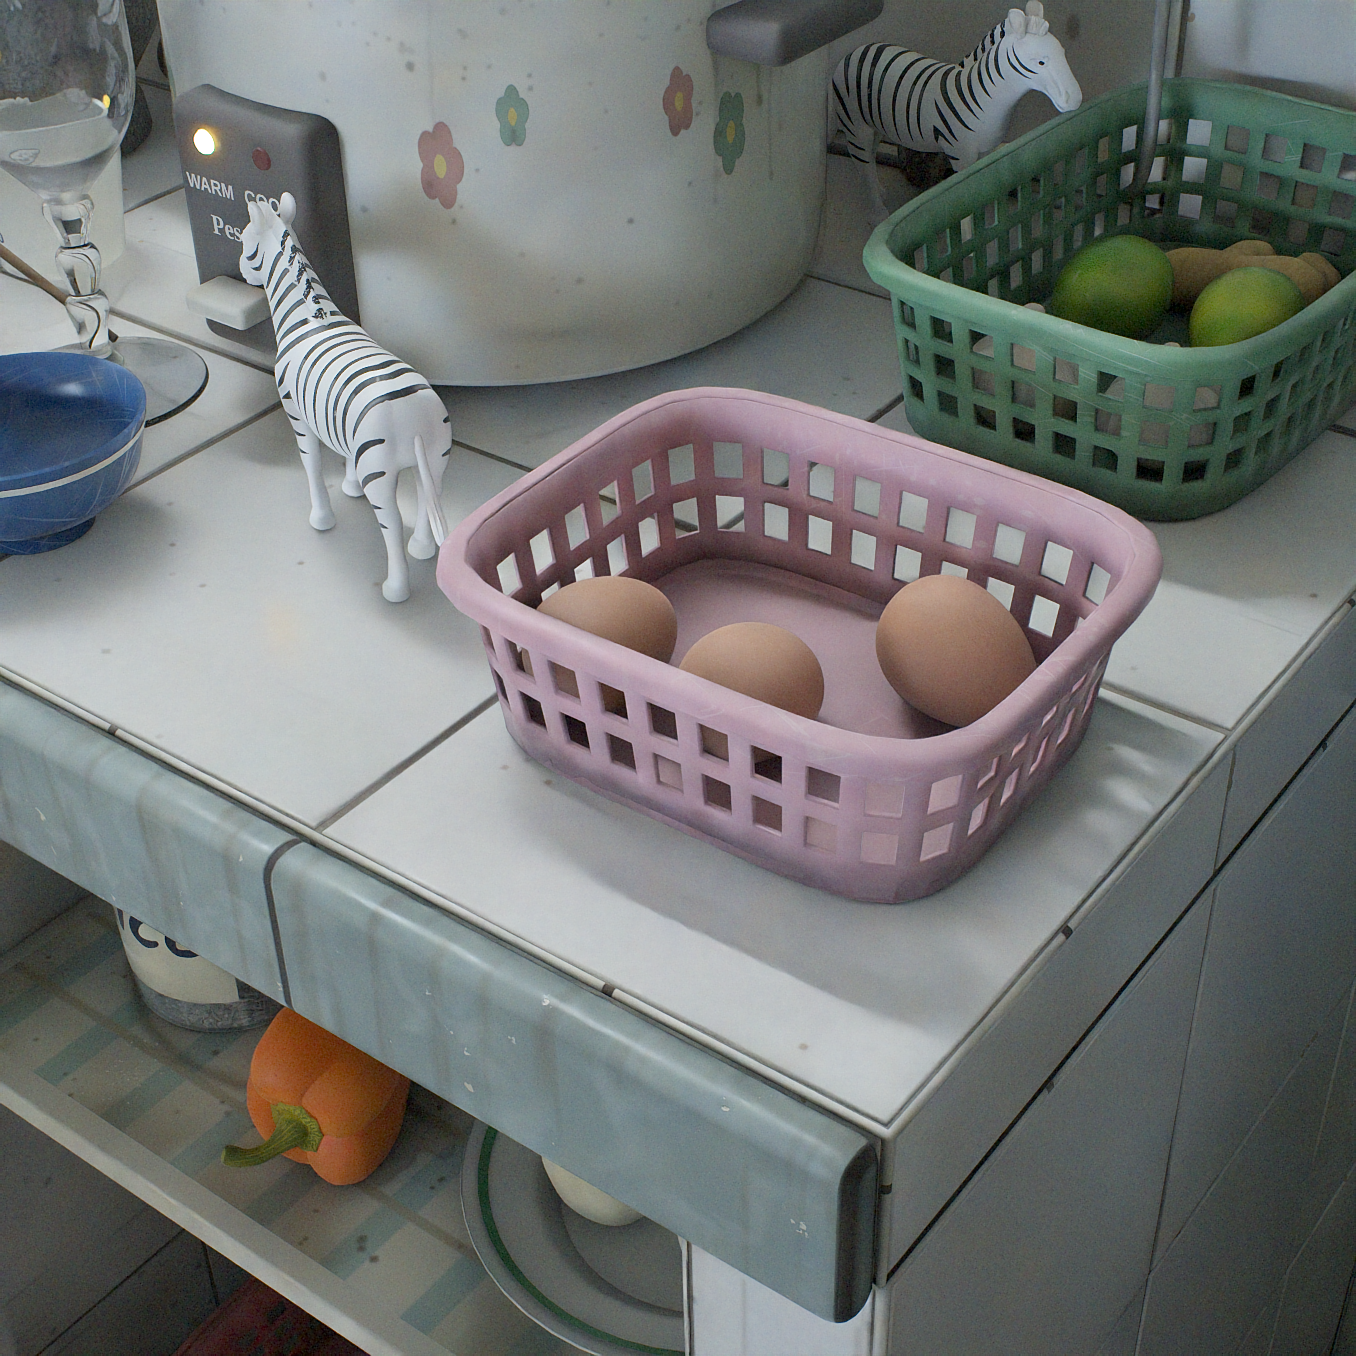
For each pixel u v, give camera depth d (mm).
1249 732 664
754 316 854
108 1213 1275
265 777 647
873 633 696
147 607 725
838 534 702
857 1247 534
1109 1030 649
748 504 716
